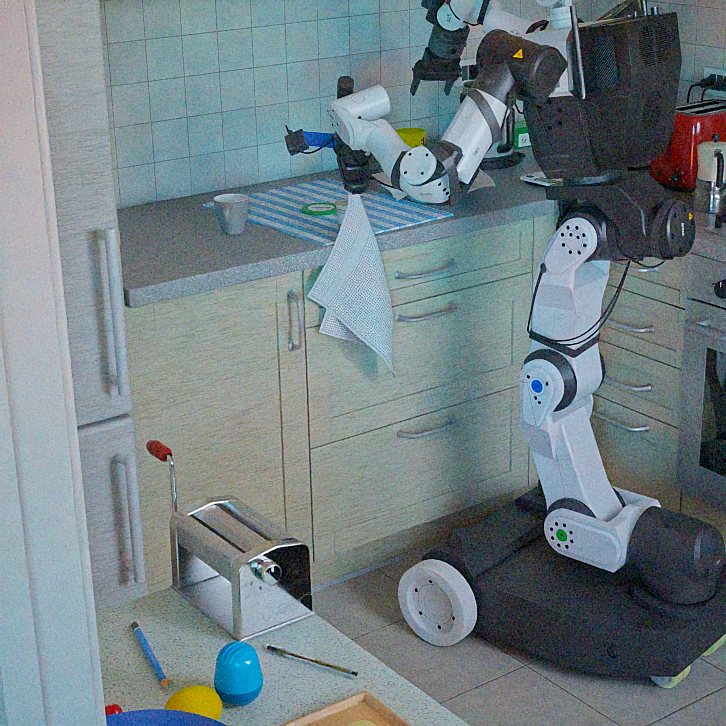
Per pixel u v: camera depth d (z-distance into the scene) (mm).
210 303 3124
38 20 2632
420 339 3517
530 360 3216
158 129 3580
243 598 1959
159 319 3059
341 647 1963
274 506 3392
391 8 3891
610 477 3716
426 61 3562
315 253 3204
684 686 3189
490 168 3878
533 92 2794
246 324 3204
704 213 3422
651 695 3159
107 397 2934
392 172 2865
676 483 3477
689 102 3965
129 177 3569
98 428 2945
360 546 3667
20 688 1012
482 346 3646
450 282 3513
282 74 3746
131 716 1698
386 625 3456
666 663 3106
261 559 1959
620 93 2852
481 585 3297
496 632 3308
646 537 3159
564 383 3171
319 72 3812
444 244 3469
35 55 911
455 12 3414
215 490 3279
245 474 3316
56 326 965
